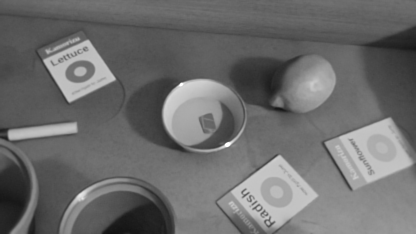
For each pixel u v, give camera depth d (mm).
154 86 747
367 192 677
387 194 677
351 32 782
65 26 797
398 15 746
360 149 705
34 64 757
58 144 690
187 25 794
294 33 793
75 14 791
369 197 673
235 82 758
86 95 729
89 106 724
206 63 774
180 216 646
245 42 799
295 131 720
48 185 659
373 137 716
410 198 675
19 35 784
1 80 739
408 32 774
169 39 794
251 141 708
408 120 739
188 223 642
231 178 677
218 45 793
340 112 740
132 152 690
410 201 673
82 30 790
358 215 659
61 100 727
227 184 672
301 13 756
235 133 672
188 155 692
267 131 717
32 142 690
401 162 697
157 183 668
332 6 740
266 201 658
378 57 797
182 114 698
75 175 668
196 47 789
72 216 546
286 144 708
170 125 683
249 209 651
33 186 536
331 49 801
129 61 769
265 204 656
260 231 637
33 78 744
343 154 699
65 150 686
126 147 693
